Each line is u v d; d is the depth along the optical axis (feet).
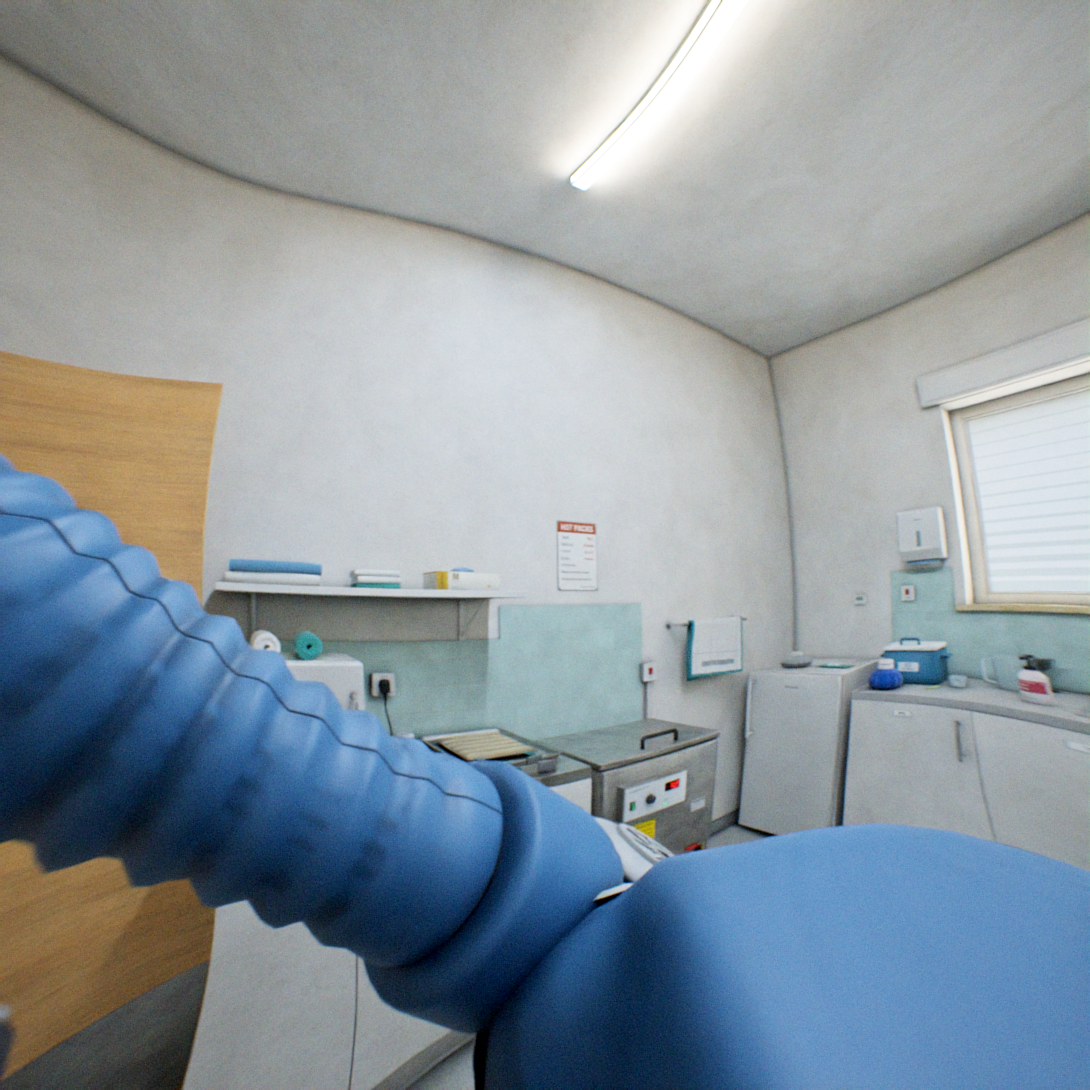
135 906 3.735
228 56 4.166
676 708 8.117
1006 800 5.115
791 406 10.458
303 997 3.167
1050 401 6.642
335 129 4.793
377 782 0.541
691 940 0.332
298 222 5.735
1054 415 6.600
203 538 4.515
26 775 0.365
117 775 0.383
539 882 0.548
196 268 5.014
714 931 0.323
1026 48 4.479
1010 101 4.832
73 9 4.093
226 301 5.202
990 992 0.282
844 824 6.637
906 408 7.958
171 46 4.162
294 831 0.458
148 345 4.690
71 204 4.472
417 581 6.193
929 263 6.848
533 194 6.181
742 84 4.376
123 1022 3.682
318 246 5.874
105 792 0.379
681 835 5.597
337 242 6.020
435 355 6.636
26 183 4.348
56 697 0.374
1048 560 6.545
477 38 3.985
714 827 8.372
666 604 8.213
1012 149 5.280
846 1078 0.230
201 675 0.467
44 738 0.364
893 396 8.187
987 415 7.204
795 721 7.719
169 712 0.419
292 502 5.518
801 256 7.014
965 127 4.968
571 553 7.360
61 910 3.544
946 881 0.367
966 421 7.464
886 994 0.269
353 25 3.913
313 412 5.734
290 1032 3.111
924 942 0.307
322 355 5.838
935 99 4.675
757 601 9.533
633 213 6.524
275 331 5.531
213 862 0.431
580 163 5.529
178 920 3.863
